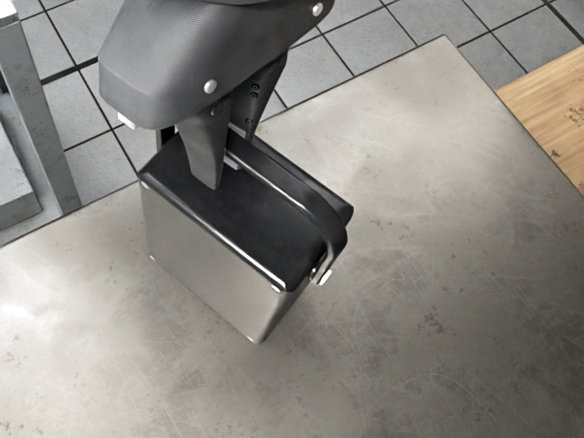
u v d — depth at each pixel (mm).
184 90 242
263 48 266
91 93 1597
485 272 494
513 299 486
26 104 850
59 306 470
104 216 501
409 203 515
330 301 480
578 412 453
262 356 461
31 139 926
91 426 437
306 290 482
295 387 453
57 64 1627
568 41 1719
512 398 455
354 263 493
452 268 494
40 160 985
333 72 1649
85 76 1615
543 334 475
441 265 495
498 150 539
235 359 459
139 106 244
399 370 460
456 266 495
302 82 1633
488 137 544
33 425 436
